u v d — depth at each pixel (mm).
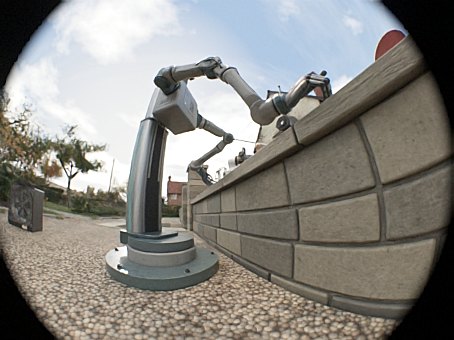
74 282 160
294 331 113
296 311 171
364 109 151
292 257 310
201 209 1422
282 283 309
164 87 595
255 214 504
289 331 117
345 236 181
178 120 719
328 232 222
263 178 479
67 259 255
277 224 384
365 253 130
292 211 336
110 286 234
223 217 817
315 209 266
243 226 578
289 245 326
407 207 73
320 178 263
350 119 188
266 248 415
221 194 881
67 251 318
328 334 71
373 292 77
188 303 247
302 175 316
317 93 5966
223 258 649
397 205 93
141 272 321
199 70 493
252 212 541
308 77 230
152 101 743
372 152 151
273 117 358
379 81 92
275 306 211
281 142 361
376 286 78
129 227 513
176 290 309
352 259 152
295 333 107
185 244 497
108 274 299
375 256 109
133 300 209
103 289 204
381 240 112
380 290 66
